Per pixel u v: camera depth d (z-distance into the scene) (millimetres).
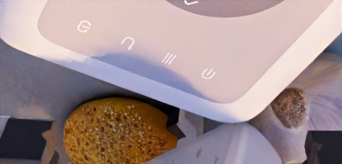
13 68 393
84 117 398
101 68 294
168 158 358
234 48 280
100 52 286
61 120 430
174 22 270
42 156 125
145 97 408
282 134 354
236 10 263
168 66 290
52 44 283
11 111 426
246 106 310
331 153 128
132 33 276
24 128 132
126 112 392
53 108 421
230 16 266
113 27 274
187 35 275
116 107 394
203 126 428
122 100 397
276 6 260
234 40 276
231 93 302
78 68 298
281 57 283
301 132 349
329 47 367
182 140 375
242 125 335
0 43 377
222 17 266
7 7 271
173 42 279
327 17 264
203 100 307
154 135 397
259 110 316
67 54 288
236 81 296
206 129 430
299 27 269
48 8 267
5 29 281
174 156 355
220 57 284
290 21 266
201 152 343
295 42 275
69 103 416
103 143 392
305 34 271
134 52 285
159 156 366
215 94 303
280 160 349
